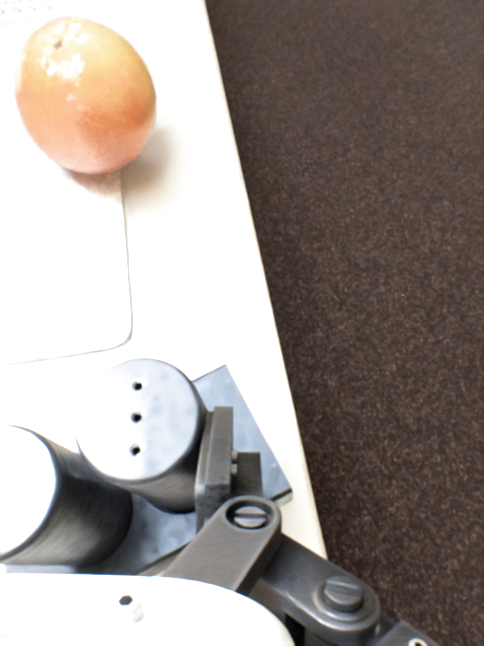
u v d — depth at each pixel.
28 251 0.302
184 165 0.333
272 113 1.568
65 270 0.297
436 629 1.006
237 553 0.092
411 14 1.741
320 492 1.113
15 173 0.326
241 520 0.101
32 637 0.065
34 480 0.128
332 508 1.100
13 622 0.067
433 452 1.145
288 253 1.363
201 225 0.314
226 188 0.325
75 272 0.296
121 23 0.390
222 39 1.705
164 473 0.127
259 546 0.093
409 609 1.021
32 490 0.127
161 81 0.364
